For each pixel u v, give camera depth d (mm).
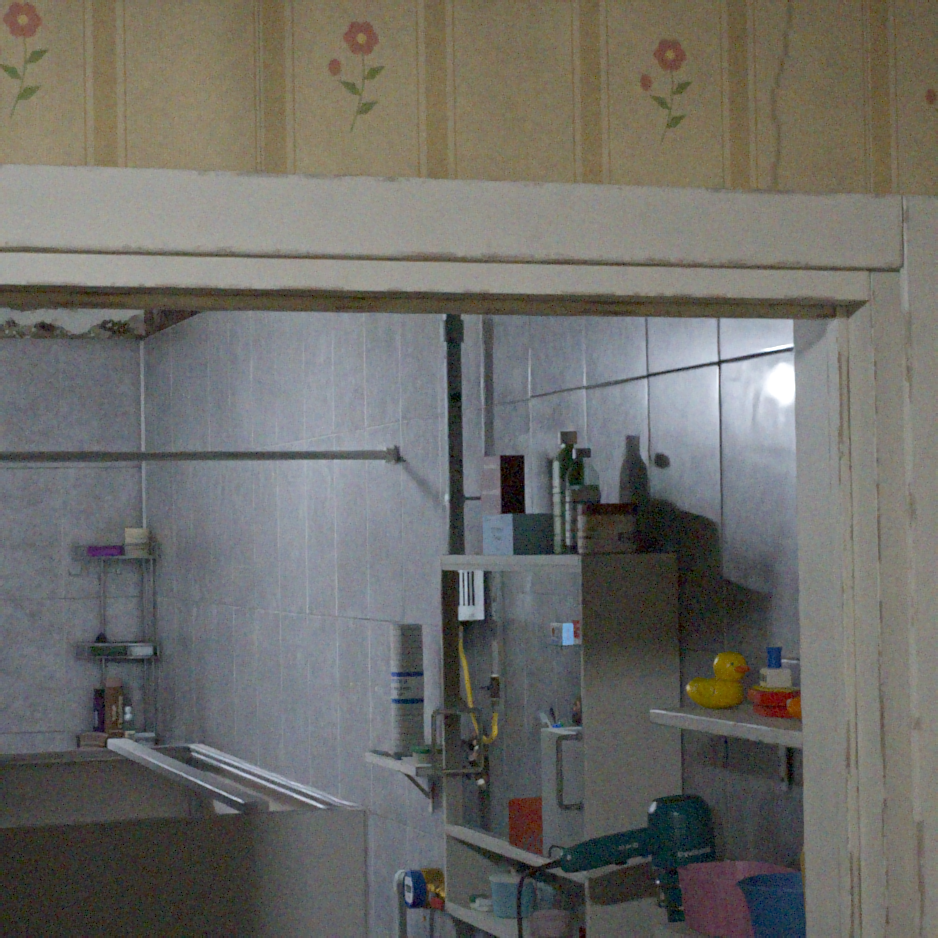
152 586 7109
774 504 3080
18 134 1760
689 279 1932
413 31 1863
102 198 1768
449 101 1870
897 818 1976
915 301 1985
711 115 1943
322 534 5250
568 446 3600
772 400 3083
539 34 1897
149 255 1790
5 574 7109
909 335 1983
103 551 7105
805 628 2107
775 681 2894
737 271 1947
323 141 1836
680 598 3371
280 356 5604
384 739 4797
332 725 5180
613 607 3342
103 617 7189
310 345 5338
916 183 2002
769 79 1961
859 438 2008
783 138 1963
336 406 5129
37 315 7175
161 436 6998
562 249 1885
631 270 1916
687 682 3350
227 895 3098
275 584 5669
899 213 1983
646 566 3361
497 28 1885
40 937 3021
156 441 7072
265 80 1823
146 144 1791
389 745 4763
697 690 3012
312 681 5341
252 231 1804
